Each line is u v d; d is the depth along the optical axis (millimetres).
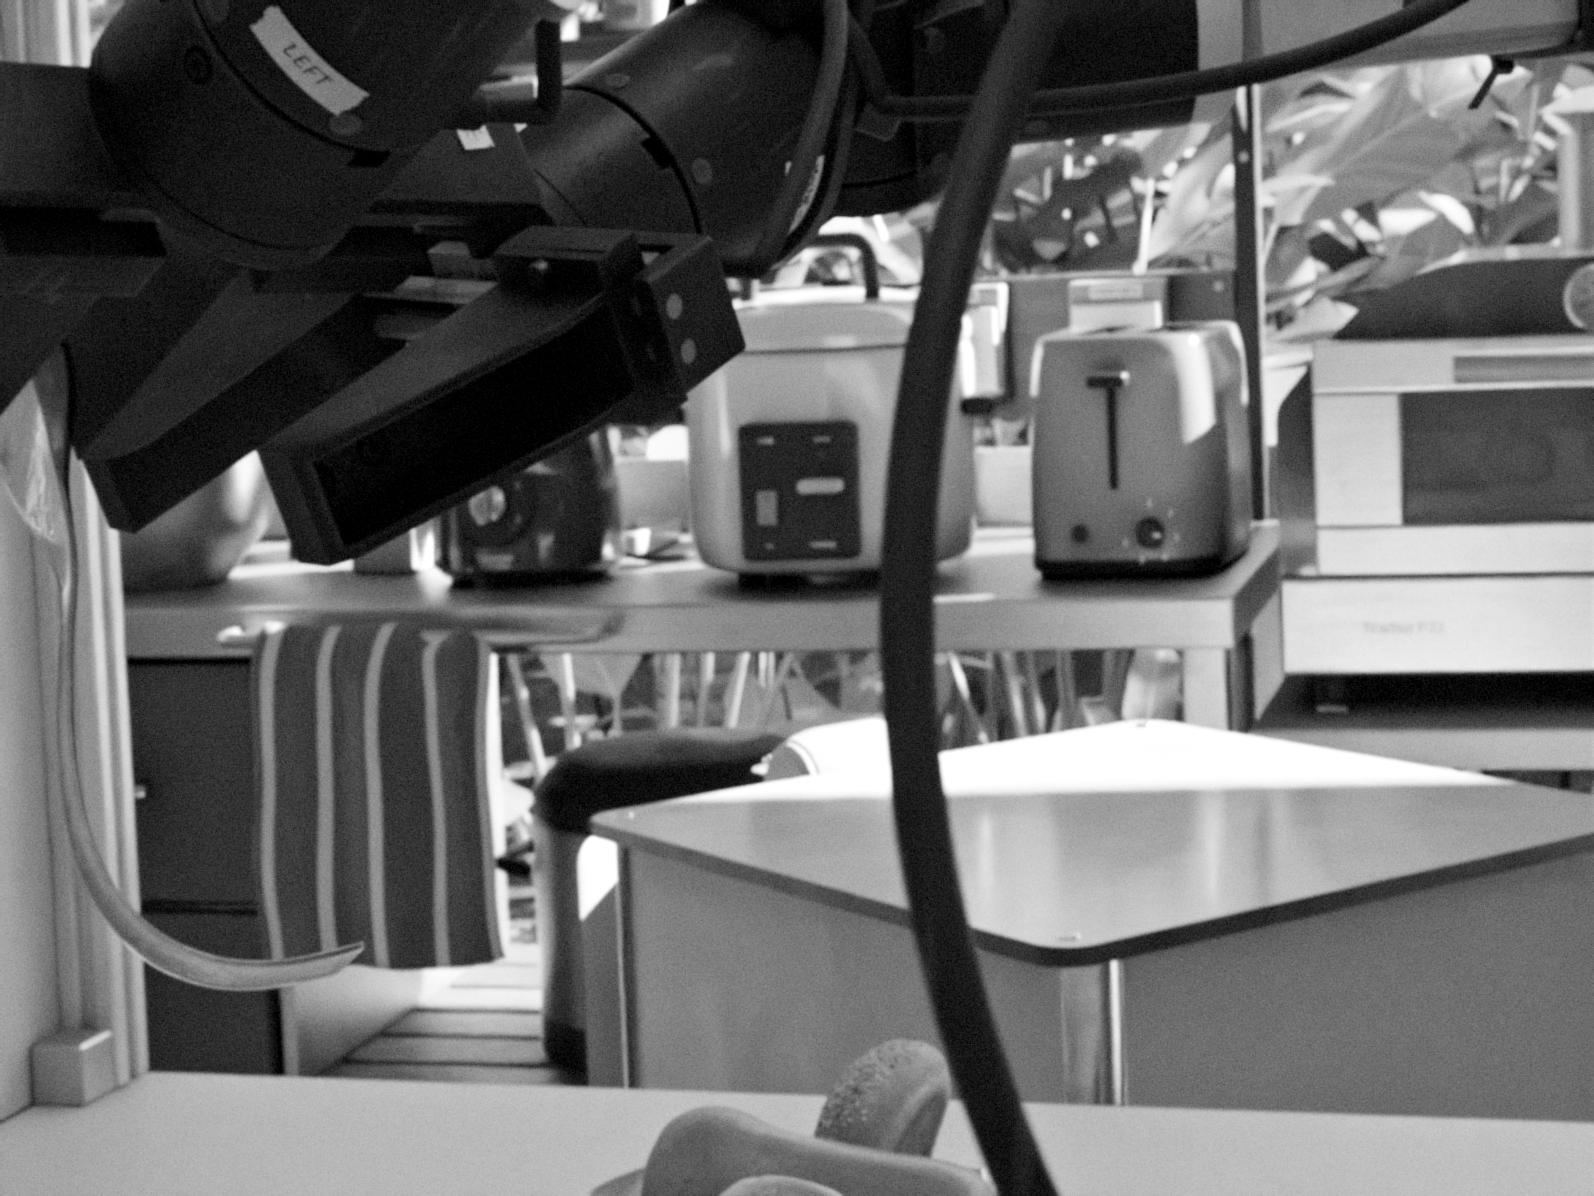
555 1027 2713
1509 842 1585
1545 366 2334
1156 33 757
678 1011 1724
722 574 2708
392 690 2521
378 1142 1331
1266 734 2411
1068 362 2537
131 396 625
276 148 539
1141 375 2519
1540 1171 1222
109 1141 1350
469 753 2507
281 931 2568
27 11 1405
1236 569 2578
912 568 284
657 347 641
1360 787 1749
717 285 646
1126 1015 1439
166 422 643
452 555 2680
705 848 1659
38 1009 1421
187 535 2740
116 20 558
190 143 543
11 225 546
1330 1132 1285
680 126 704
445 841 2529
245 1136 1349
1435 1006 1558
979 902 1501
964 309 297
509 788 4620
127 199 555
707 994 1696
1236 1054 1480
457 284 684
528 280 653
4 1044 1392
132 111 548
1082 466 2535
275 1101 1401
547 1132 1334
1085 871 1560
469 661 2502
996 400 2601
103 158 553
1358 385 2424
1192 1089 1465
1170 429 2515
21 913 1408
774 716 5330
